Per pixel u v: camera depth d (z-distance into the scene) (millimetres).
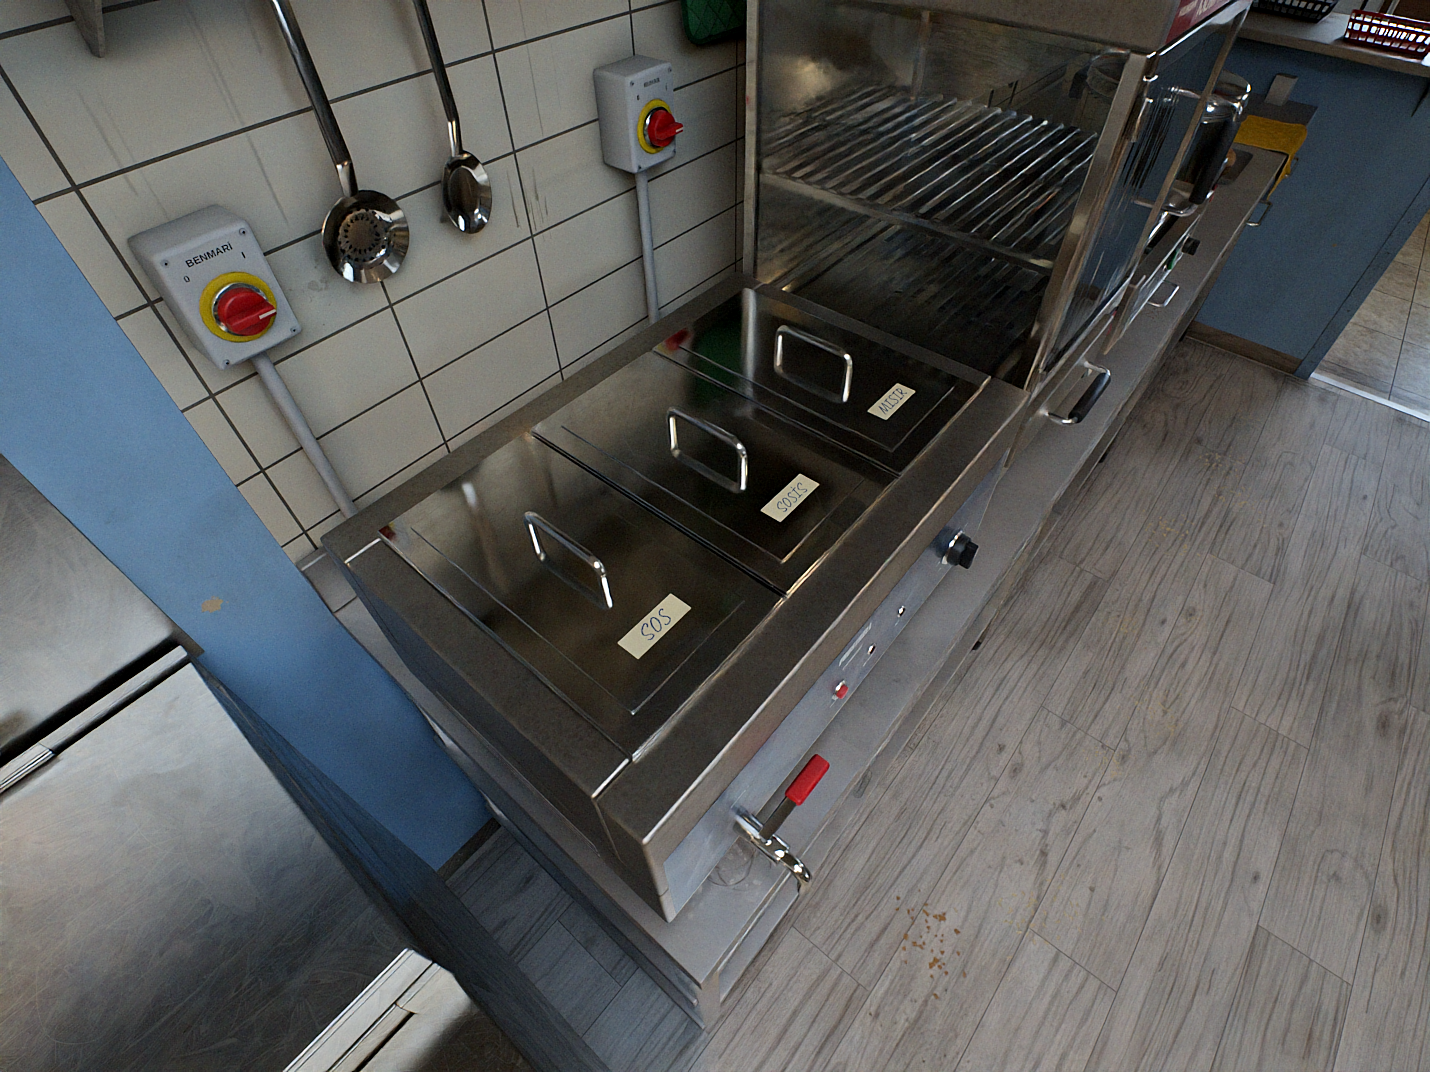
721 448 669
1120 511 2147
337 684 961
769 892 655
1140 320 1281
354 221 654
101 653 684
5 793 634
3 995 524
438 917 844
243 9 524
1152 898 1424
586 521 610
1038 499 982
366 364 760
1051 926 1395
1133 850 1489
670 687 505
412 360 803
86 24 441
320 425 753
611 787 465
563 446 678
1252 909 1402
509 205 802
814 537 597
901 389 725
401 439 844
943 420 696
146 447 630
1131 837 1507
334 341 719
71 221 507
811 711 634
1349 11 2780
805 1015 1305
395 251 695
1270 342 2590
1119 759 1625
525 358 936
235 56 536
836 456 663
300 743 959
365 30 598
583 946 1388
